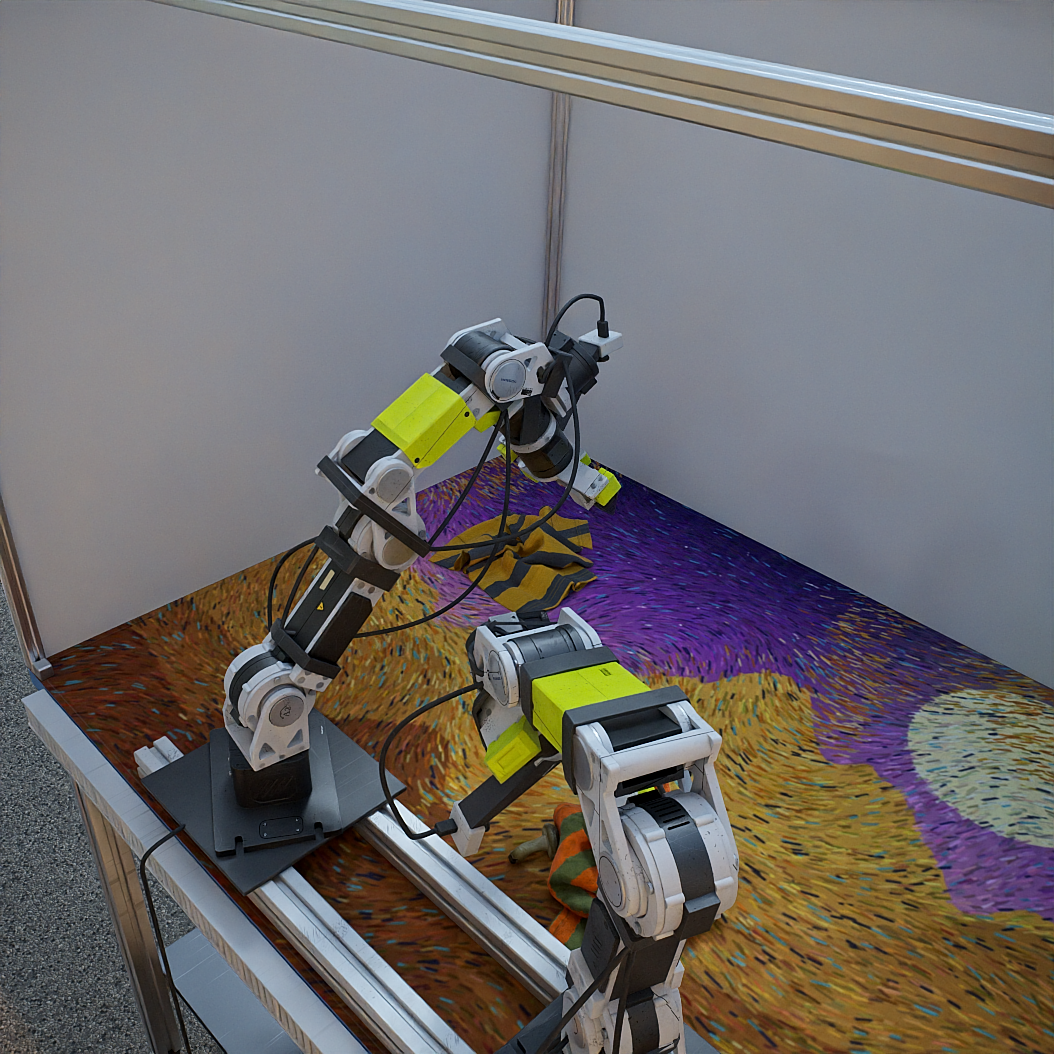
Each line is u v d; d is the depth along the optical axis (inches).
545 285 69.63
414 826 43.80
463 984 39.53
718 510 67.10
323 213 55.17
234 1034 64.15
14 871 84.50
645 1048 30.23
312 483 62.33
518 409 42.14
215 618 57.39
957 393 52.75
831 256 54.95
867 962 40.90
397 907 42.29
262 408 57.51
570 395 40.94
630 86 14.39
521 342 42.26
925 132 11.92
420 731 50.73
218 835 42.25
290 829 42.66
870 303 54.35
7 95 42.04
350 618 41.75
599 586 61.19
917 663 56.35
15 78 41.99
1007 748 51.14
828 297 55.96
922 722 52.50
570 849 42.99
